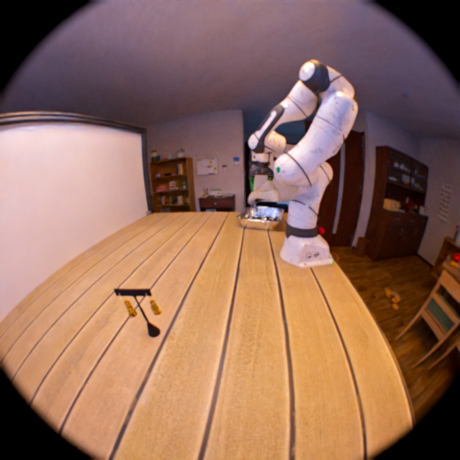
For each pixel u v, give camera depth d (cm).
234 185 280.2
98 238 74.2
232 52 75.0
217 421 10.8
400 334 55.4
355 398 9.1
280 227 89.8
